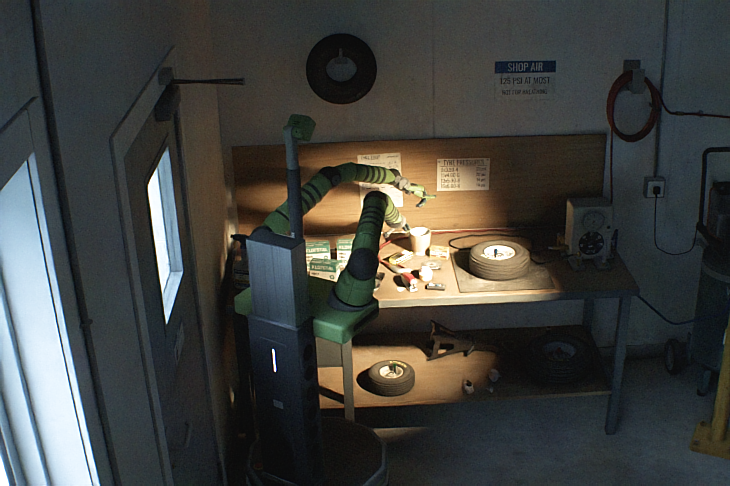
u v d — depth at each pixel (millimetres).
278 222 3888
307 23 4423
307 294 3635
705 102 4625
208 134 4236
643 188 4809
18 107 1730
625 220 4898
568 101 4614
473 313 5115
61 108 2010
